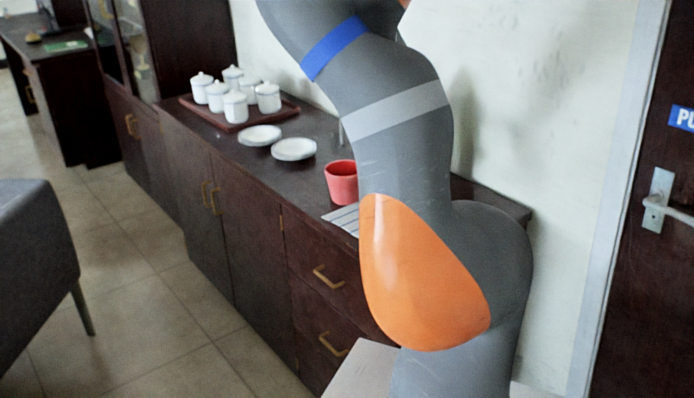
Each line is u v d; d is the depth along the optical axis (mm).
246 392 2218
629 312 1498
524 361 1872
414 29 1786
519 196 1663
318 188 1768
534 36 1457
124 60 2915
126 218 3339
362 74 721
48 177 3814
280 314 2091
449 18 1660
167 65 2624
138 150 3256
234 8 2682
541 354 1799
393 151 724
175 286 2787
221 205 2220
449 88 1747
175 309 2644
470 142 1749
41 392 2258
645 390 1538
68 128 3690
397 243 709
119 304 2688
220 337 2478
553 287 1672
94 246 3105
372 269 733
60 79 3560
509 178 1671
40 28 4070
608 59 1323
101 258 3008
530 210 1619
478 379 824
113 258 3004
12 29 4069
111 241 3140
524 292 782
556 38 1410
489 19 1550
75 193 3615
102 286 2808
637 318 1485
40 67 3474
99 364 2371
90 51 3580
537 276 1707
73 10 4087
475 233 734
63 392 2253
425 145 722
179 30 2597
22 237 2004
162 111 2382
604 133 1389
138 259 2988
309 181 1808
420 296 700
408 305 704
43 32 3860
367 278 745
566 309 1660
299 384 2243
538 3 1419
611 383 1620
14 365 2385
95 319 2606
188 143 2295
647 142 1315
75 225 3293
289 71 2467
